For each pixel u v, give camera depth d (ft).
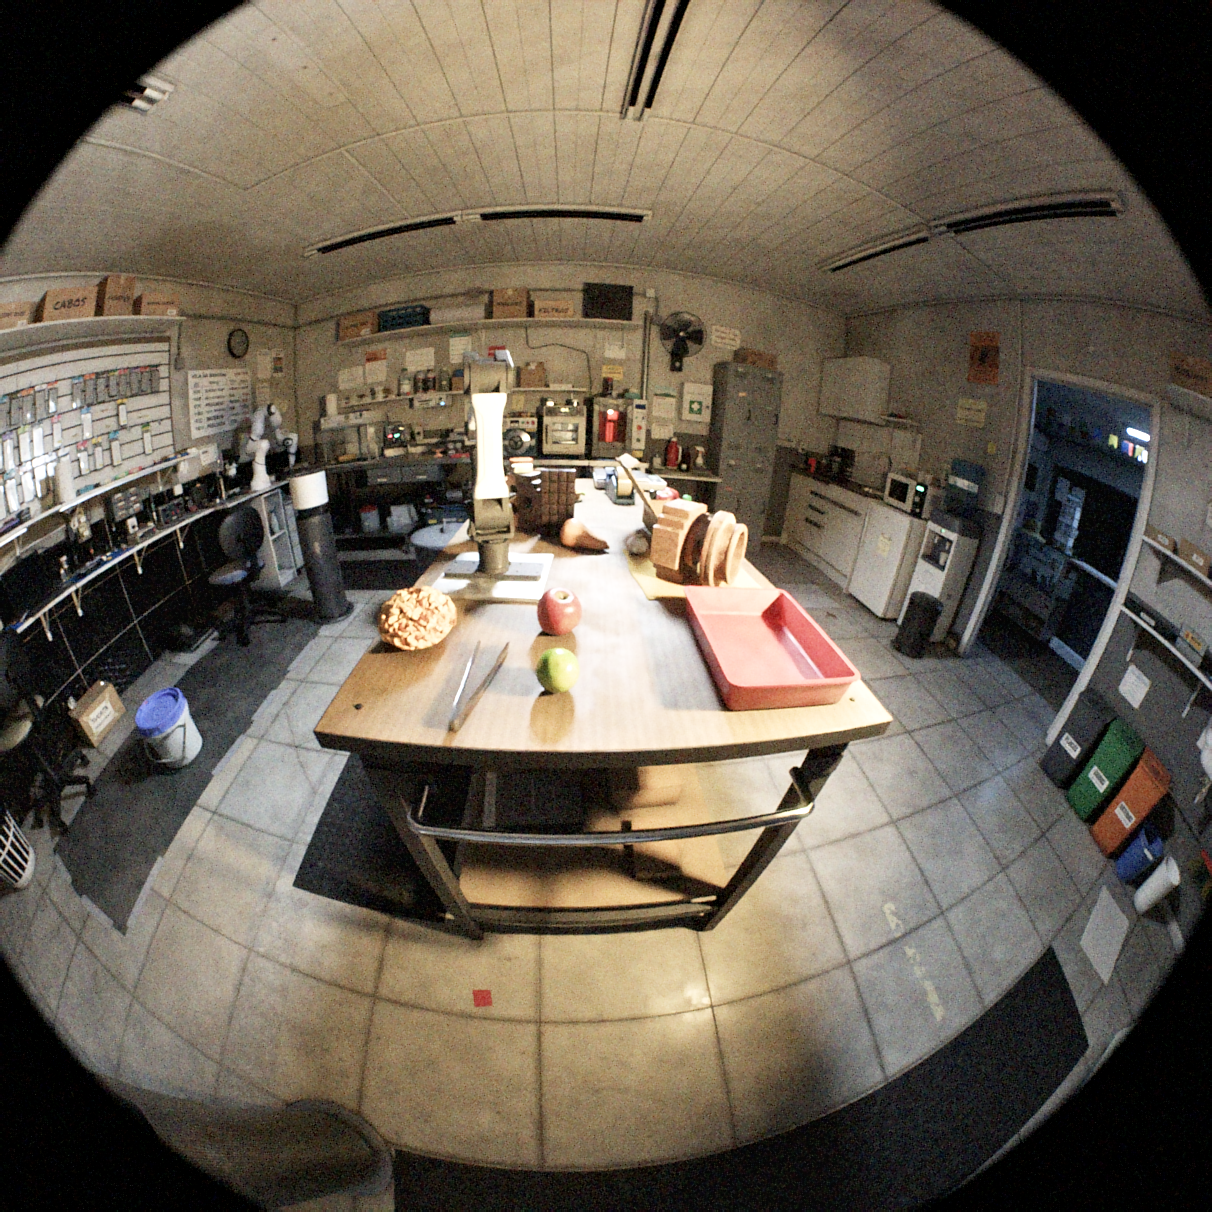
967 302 4.790
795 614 2.013
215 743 4.045
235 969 1.573
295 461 10.859
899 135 1.401
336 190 3.491
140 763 3.124
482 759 1.322
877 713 1.451
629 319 9.495
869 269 5.848
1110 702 2.516
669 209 5.589
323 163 2.575
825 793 4.217
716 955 2.588
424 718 1.405
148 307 2.809
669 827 1.379
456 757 1.315
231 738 4.227
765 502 11.589
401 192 4.264
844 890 2.968
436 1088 1.294
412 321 8.912
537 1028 1.975
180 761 3.417
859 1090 0.934
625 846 3.056
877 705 1.499
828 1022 1.713
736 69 1.369
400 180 3.842
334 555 7.216
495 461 2.286
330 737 1.268
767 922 2.826
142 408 4.062
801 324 10.026
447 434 11.409
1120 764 1.730
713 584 2.479
